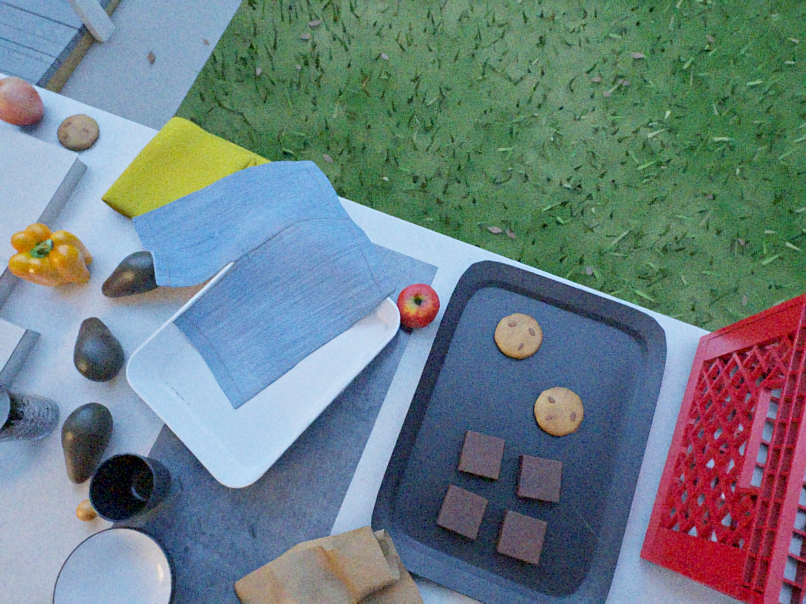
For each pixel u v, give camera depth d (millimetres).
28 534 764
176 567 749
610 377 812
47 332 845
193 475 783
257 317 835
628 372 814
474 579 729
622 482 762
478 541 750
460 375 815
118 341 811
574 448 784
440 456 782
